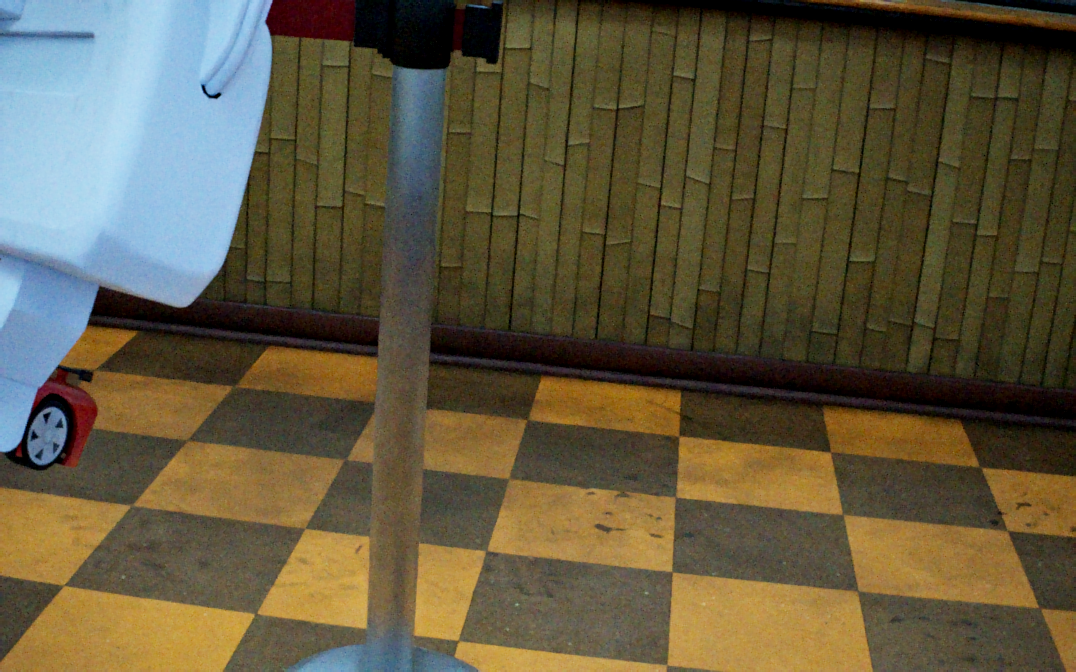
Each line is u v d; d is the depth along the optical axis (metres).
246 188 3.330
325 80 3.242
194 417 2.963
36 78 0.367
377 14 1.753
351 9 1.759
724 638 2.288
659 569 2.496
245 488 2.669
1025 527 2.753
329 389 3.170
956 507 2.822
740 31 3.121
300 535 2.512
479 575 2.428
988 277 3.216
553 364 3.365
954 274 3.218
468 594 2.364
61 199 0.335
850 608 2.408
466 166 3.264
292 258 3.366
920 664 2.246
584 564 2.494
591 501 2.736
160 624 2.189
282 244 3.355
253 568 2.385
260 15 0.340
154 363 3.232
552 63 3.183
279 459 2.802
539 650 2.215
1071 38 3.007
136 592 2.274
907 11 3.034
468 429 3.020
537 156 3.242
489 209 3.285
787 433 3.129
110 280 0.332
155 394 3.061
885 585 2.493
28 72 0.371
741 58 3.138
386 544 1.919
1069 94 3.085
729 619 2.347
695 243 3.259
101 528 2.468
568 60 3.176
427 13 1.719
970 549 2.648
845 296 3.260
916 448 3.099
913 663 2.248
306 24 1.769
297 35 1.774
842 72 3.124
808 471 2.943
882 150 3.160
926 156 3.153
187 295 0.345
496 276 3.327
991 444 3.150
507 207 3.279
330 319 3.387
